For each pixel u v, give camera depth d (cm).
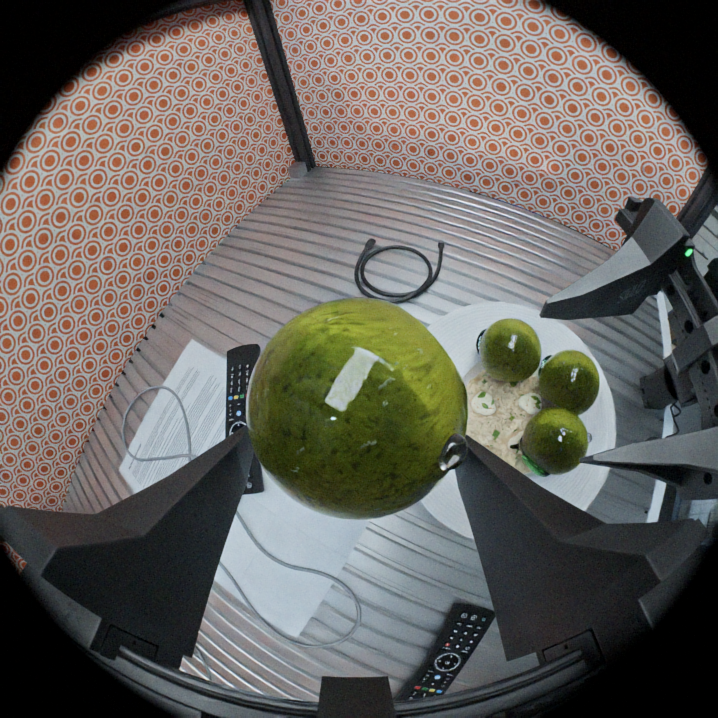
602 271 7.5
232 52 29.0
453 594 23.3
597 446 24.0
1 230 13.1
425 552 27.1
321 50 33.3
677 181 18.9
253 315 46.0
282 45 33.2
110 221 31.2
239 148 46.9
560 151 32.5
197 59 25.0
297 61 37.0
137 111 23.7
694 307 6.3
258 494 31.7
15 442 22.1
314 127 54.3
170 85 25.1
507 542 5.6
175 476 5.8
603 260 39.9
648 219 6.2
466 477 8.1
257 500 31.4
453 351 32.7
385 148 52.8
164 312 49.5
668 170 19.1
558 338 30.6
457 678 17.4
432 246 45.7
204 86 30.5
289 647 21.8
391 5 20.4
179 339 45.2
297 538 28.7
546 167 37.2
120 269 37.1
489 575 6.0
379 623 22.7
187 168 39.4
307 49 33.6
